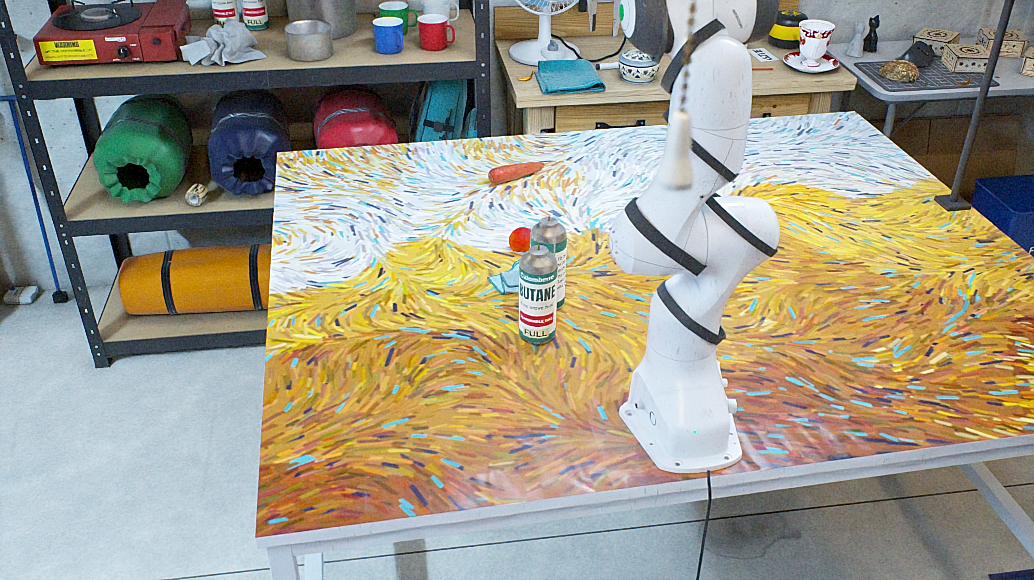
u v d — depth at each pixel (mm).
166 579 2219
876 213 2189
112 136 2613
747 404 1620
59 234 2628
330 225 2124
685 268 1387
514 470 1484
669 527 2362
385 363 1708
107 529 2344
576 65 2722
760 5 1288
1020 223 3132
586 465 1494
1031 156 3548
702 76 1251
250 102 2785
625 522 2375
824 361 1722
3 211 3064
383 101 3057
